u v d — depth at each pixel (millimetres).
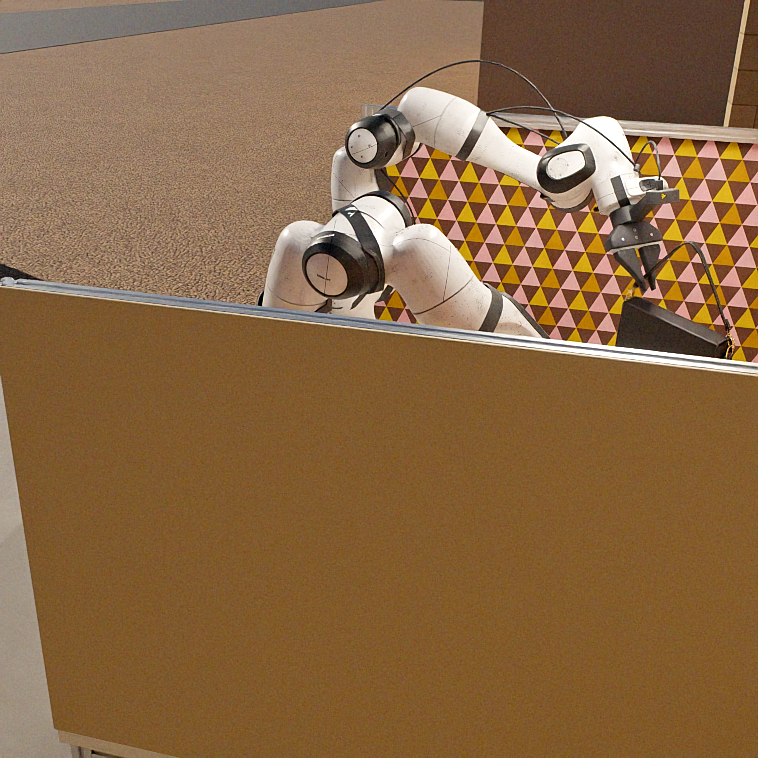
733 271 2424
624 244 1731
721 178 2344
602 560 992
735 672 1005
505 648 1068
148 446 1083
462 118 1823
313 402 1005
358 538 1060
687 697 1033
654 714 1052
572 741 1096
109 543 1156
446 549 1036
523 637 1056
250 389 1018
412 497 1020
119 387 1060
